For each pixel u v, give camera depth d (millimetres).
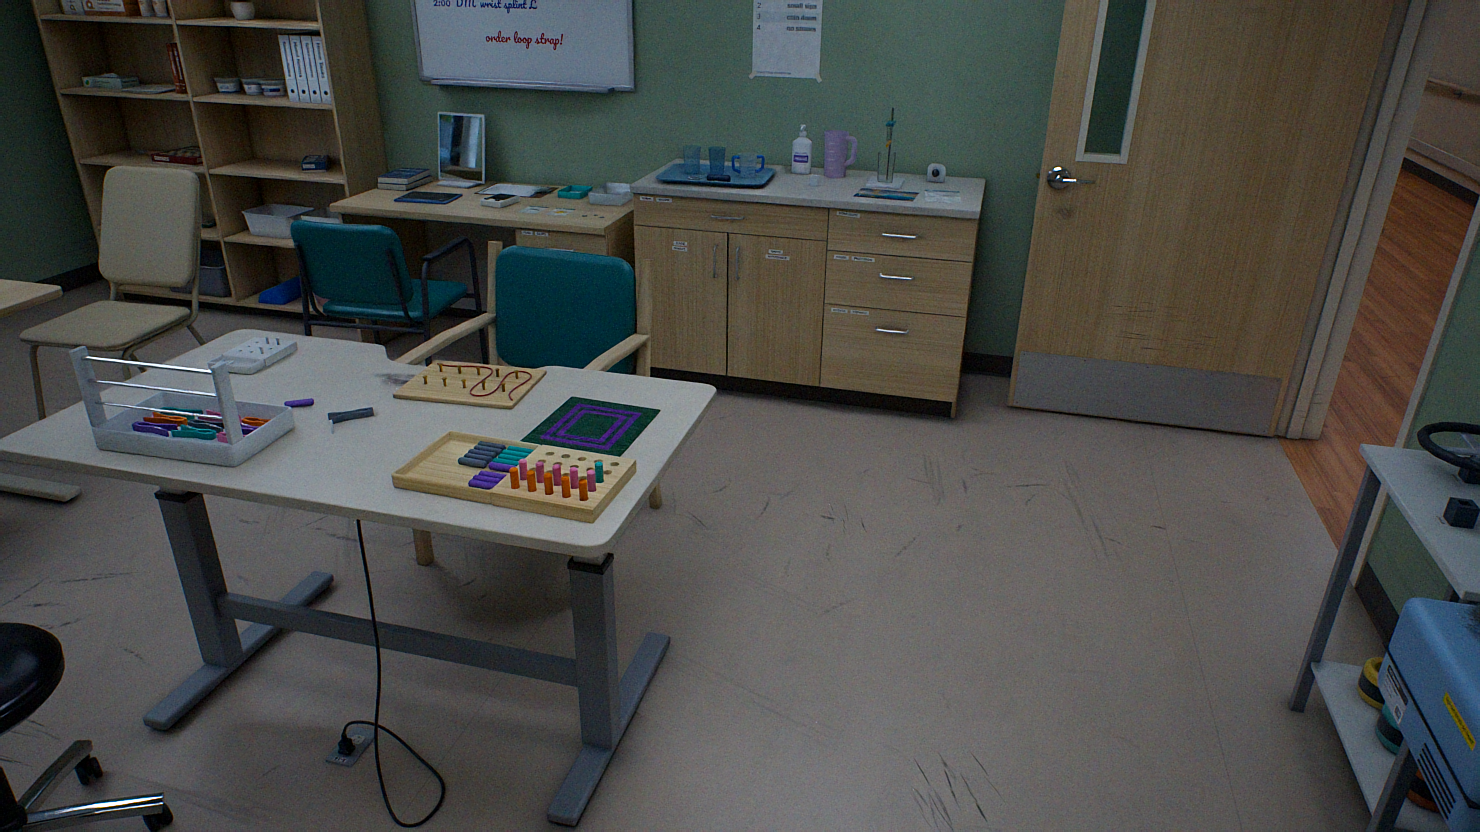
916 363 3967
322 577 2907
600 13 4298
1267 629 2821
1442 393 2634
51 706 2456
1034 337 4038
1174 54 3485
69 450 2019
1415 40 3326
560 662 2249
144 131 5174
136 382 2341
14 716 1764
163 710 2388
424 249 5004
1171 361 3935
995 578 3034
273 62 4811
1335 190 3531
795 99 4247
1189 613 2885
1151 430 4020
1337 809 2221
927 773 2300
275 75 4838
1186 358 3914
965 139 4134
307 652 2661
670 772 2290
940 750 2367
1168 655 2708
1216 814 2202
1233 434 3998
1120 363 3990
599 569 2073
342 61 4464
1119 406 4065
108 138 5106
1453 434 2547
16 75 5012
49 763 2285
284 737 2372
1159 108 3568
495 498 1834
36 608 2819
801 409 4154
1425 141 9035
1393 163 3493
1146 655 2706
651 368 4378
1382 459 2161
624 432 2127
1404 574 2722
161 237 3842
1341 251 3640
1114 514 3400
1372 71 3352
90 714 2433
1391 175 3510
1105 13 3485
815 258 3894
